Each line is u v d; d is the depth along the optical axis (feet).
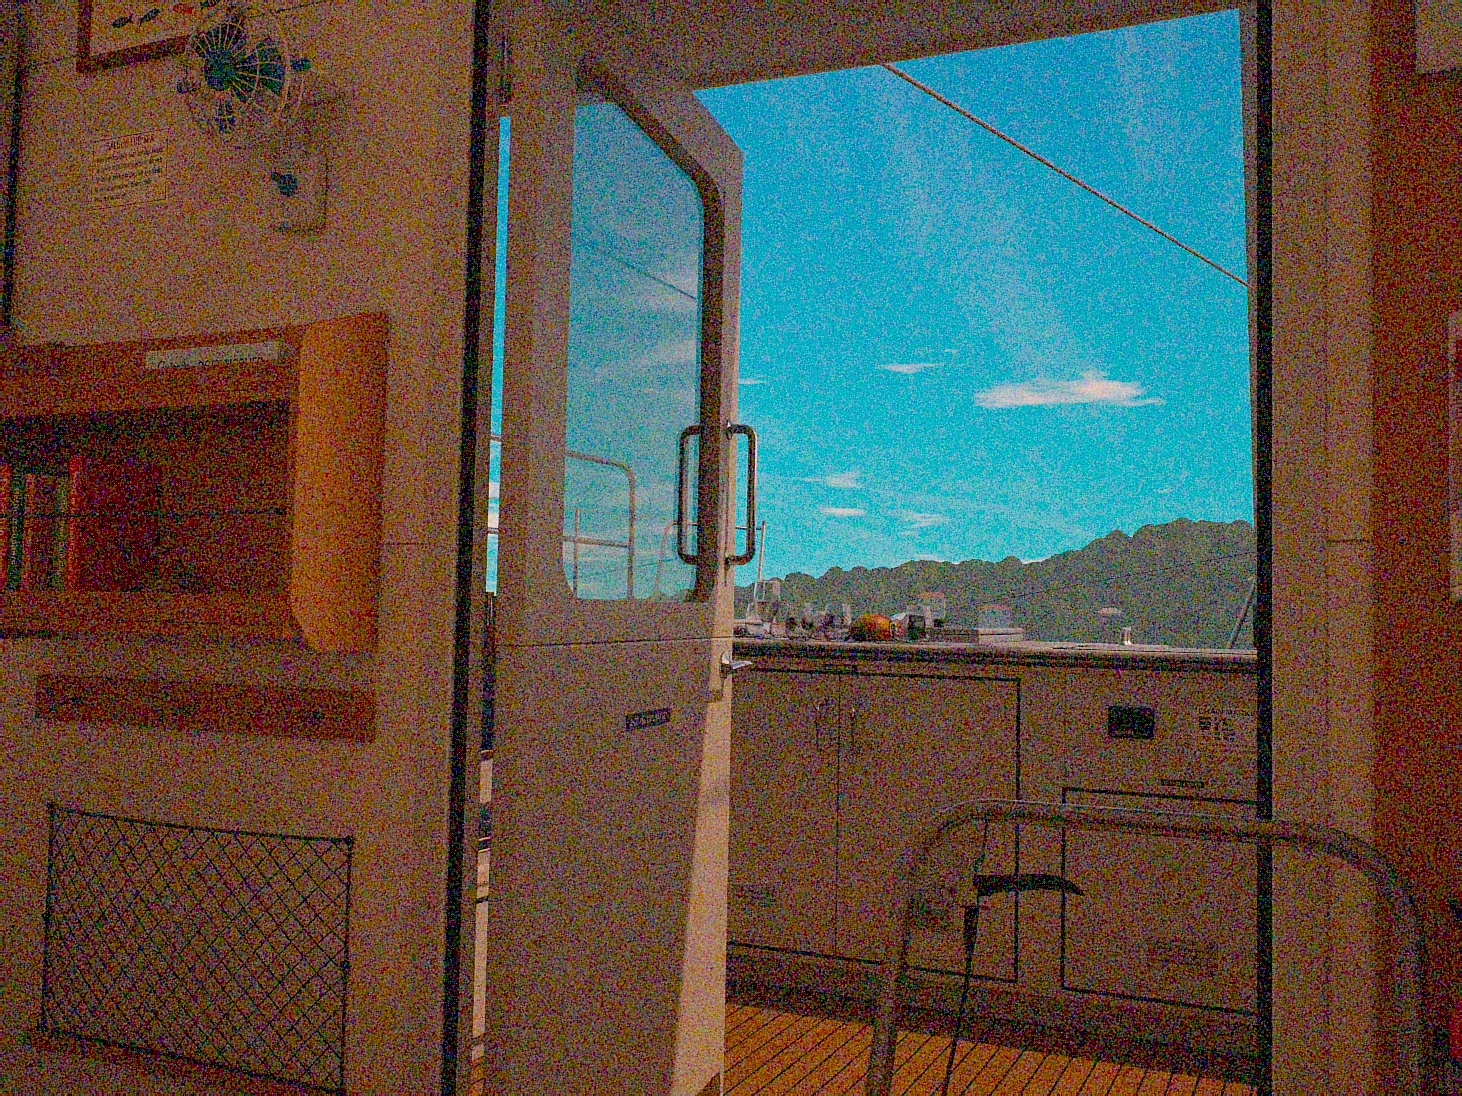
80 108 6.222
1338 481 3.895
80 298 6.150
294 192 5.511
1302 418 3.930
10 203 6.369
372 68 5.501
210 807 5.646
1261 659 3.967
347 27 5.570
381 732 5.293
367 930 5.267
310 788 5.427
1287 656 3.911
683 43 7.660
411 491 5.297
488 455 5.390
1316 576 3.890
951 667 11.340
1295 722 3.892
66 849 5.989
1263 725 3.955
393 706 5.275
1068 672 10.936
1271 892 3.922
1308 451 3.918
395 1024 5.186
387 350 5.387
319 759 5.416
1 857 6.163
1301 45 3.989
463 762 5.160
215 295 5.798
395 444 5.343
